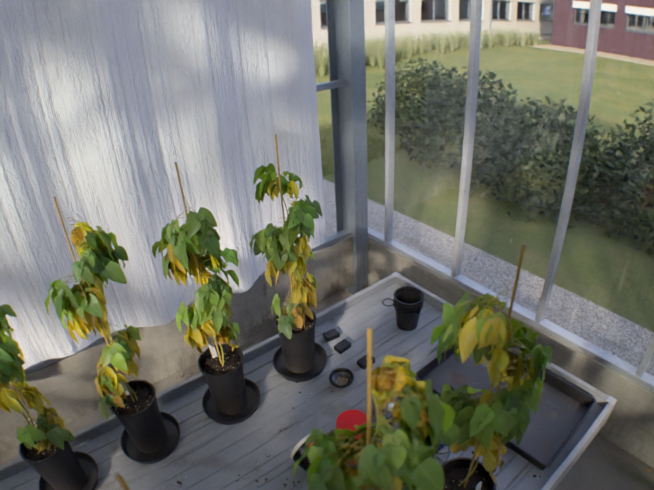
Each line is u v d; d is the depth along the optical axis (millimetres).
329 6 2583
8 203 1614
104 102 1732
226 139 2169
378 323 1953
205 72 1963
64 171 1808
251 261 2562
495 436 928
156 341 2557
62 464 1151
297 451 1291
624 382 1907
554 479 1174
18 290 1785
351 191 3120
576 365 2123
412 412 578
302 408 1556
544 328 2242
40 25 1516
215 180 2222
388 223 3047
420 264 2899
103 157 1836
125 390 1246
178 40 1864
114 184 1900
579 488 1854
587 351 2055
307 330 1587
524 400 771
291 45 2196
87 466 1319
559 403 1474
